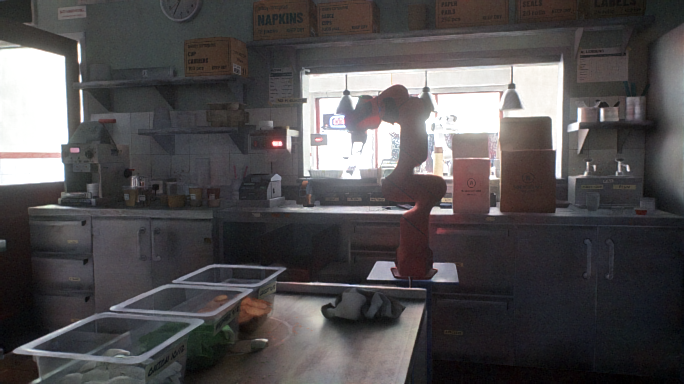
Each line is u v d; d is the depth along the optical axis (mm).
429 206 2016
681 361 2354
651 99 2835
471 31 2872
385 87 7584
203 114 3582
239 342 918
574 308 2454
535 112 7299
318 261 2917
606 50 2972
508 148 2753
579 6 2931
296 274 2833
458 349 2593
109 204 3257
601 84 2995
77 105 3759
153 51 3636
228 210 2842
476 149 2683
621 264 2393
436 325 2610
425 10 2973
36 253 3142
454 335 2593
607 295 2416
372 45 3282
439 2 2909
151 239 2955
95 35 3733
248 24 3461
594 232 2411
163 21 3602
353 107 3369
